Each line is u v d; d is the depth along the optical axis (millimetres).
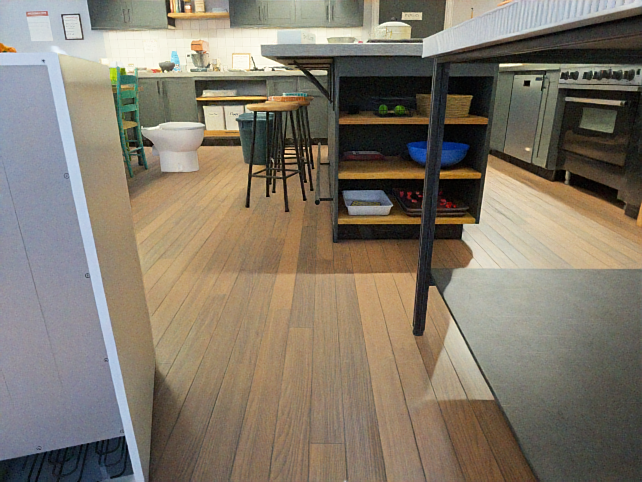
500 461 943
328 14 5259
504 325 1042
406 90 2452
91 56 5758
